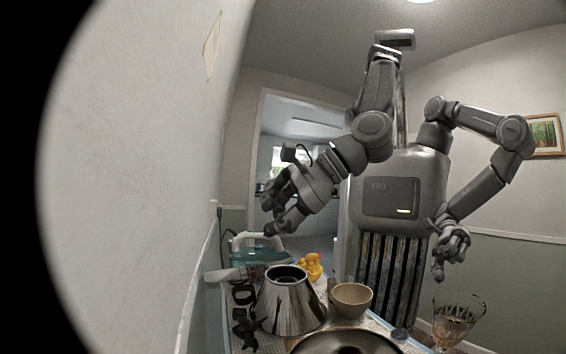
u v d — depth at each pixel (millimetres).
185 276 253
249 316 321
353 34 1046
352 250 2046
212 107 511
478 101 914
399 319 523
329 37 1094
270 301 313
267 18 863
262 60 1355
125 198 92
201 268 390
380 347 245
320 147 4382
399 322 521
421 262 541
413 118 1421
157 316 105
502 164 311
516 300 565
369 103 302
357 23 930
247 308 357
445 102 528
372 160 311
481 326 703
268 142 3734
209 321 358
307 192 264
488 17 548
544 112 519
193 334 198
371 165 588
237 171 1443
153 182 154
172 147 213
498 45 685
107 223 62
